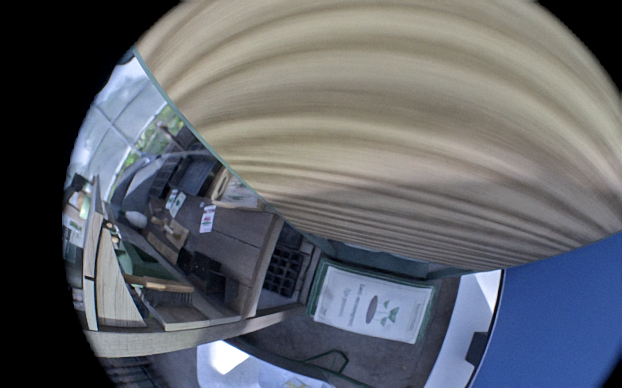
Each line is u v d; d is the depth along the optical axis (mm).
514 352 340
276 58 82
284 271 1132
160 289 227
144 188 609
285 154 212
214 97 116
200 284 504
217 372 625
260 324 589
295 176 265
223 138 191
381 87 101
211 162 693
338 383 1063
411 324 829
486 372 407
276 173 268
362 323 831
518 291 464
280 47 72
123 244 215
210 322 330
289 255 1218
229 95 117
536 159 102
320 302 926
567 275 260
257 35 58
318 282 1066
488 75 63
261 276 586
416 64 76
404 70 83
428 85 89
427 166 172
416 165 176
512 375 283
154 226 604
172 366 948
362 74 93
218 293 468
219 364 656
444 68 72
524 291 432
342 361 1135
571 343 148
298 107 133
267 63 86
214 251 544
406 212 290
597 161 52
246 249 543
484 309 998
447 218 268
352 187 258
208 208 603
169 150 1729
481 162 139
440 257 515
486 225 248
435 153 151
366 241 551
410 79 89
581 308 169
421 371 1069
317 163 219
